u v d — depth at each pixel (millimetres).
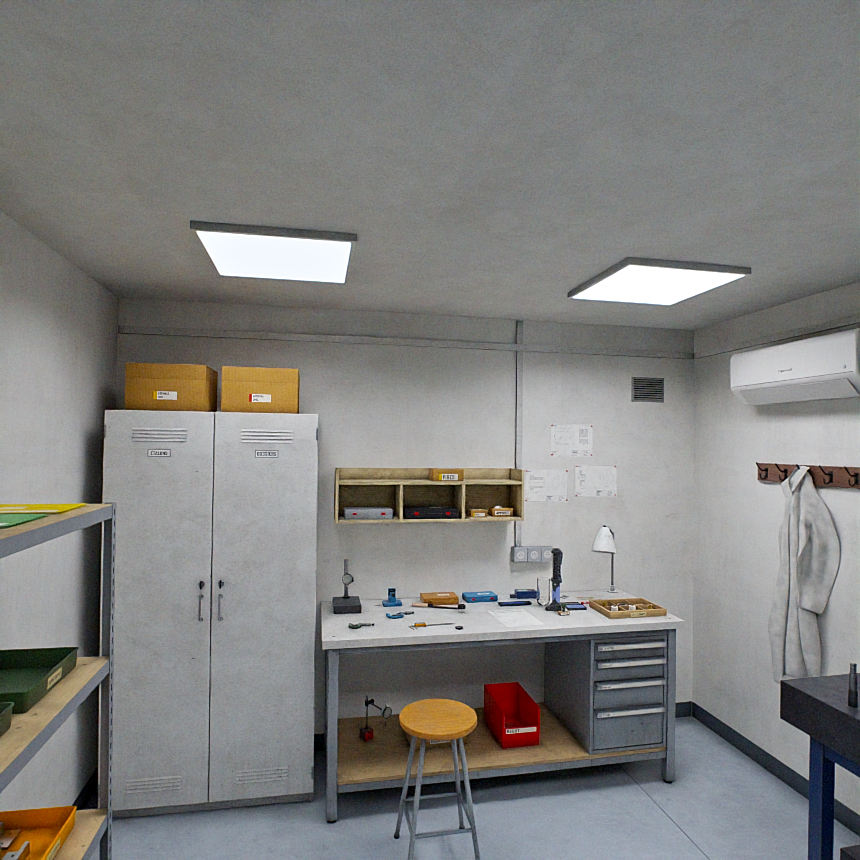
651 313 3442
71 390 2610
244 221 2080
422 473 3515
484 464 3603
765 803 2890
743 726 3386
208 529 2799
